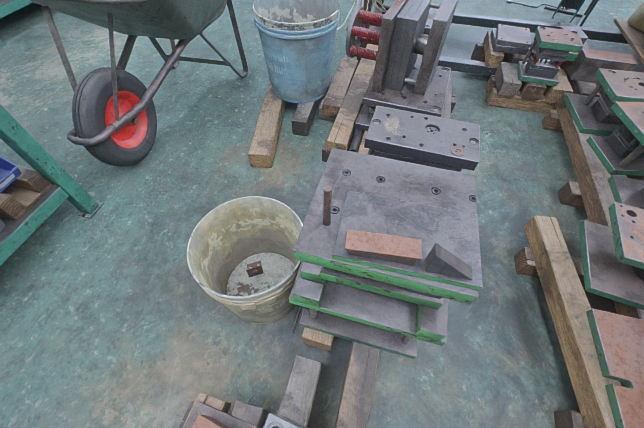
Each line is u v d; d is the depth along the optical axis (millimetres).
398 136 923
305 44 1223
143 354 884
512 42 1547
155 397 821
